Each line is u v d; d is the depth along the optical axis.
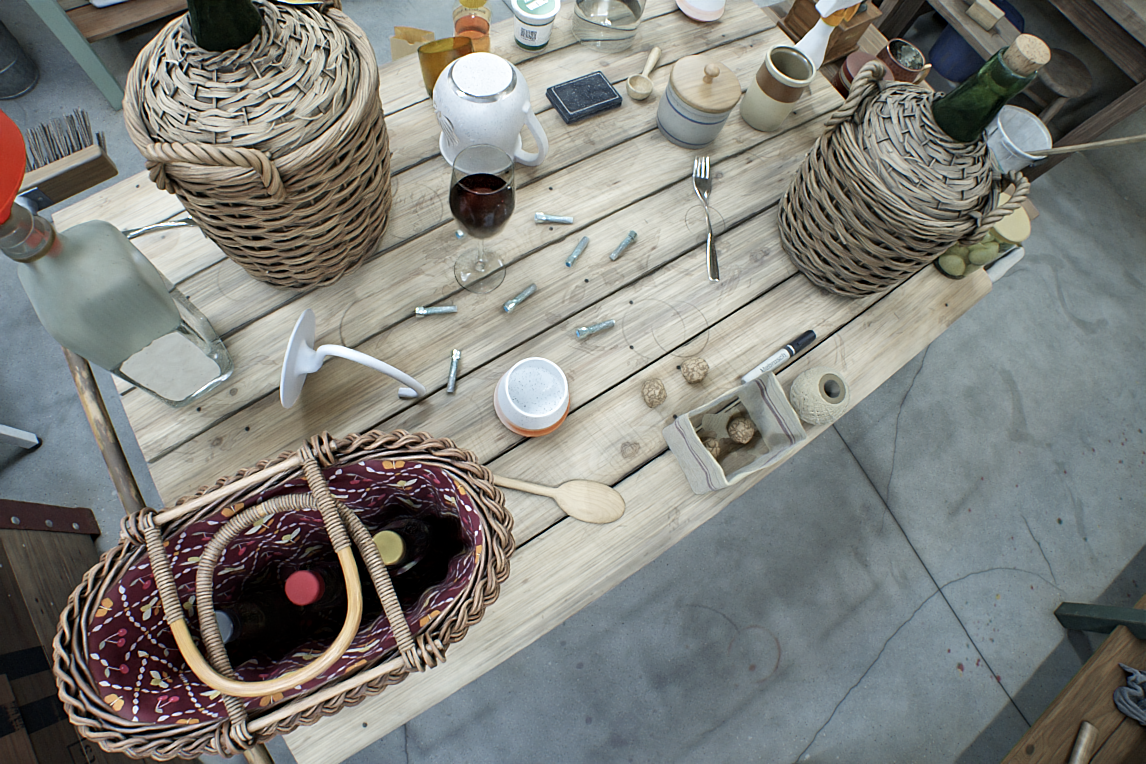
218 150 0.431
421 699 0.603
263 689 0.356
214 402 0.669
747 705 1.439
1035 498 1.731
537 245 0.785
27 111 1.690
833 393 0.724
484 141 0.727
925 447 1.731
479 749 1.333
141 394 0.659
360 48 0.526
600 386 0.737
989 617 1.589
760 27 0.984
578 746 1.363
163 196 0.740
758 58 0.956
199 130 0.459
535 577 0.659
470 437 0.698
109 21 1.572
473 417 0.705
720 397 0.656
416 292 0.743
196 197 0.507
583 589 0.661
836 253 0.724
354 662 0.413
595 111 0.857
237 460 0.653
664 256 0.805
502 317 0.748
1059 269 2.049
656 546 0.686
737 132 0.894
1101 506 1.755
